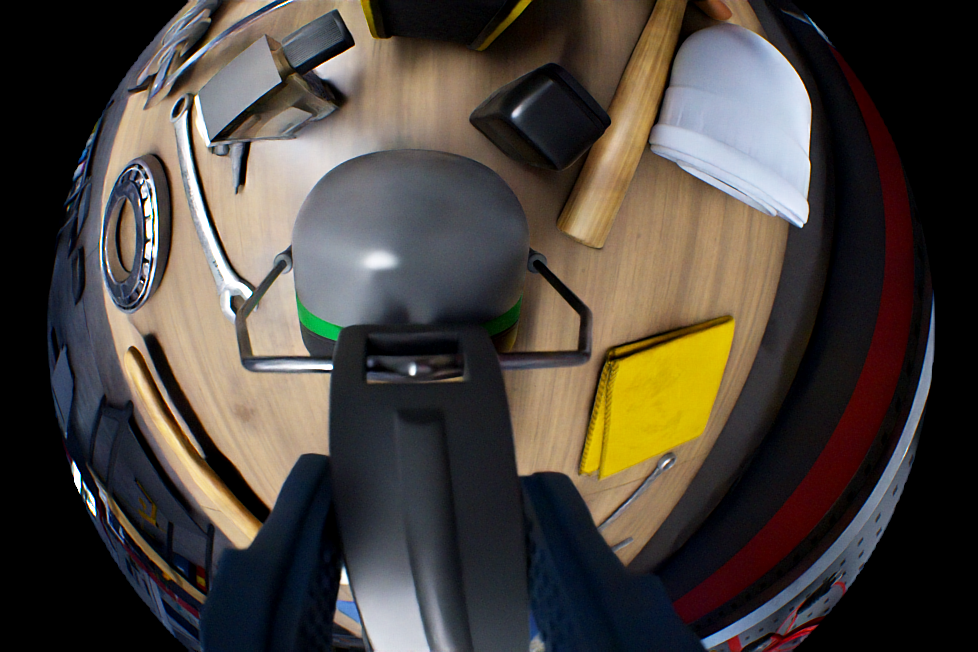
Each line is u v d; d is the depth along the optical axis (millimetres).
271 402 222
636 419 299
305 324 102
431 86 155
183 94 90
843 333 202
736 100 101
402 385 58
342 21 59
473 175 112
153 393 155
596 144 175
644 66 145
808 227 223
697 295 261
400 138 166
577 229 189
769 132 96
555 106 107
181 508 1232
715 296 268
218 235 160
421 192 99
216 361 196
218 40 66
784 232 256
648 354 256
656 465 374
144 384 145
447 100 161
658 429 317
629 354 263
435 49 143
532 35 147
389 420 54
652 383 281
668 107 140
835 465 183
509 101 106
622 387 272
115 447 638
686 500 442
